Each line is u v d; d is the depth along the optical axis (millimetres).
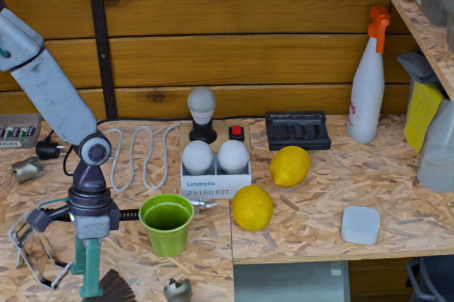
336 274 1434
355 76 1263
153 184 1209
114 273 1015
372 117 1270
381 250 1066
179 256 1058
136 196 1181
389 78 1359
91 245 869
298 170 1159
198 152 1122
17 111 1380
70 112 814
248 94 1375
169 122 1378
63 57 1297
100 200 867
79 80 1335
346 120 1384
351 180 1218
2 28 728
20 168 1185
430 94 1196
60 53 1291
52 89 790
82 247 949
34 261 1043
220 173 1220
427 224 1116
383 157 1277
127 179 1221
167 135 1339
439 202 1164
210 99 1219
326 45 1303
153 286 1004
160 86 1364
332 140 1324
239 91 1370
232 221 1127
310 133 1307
